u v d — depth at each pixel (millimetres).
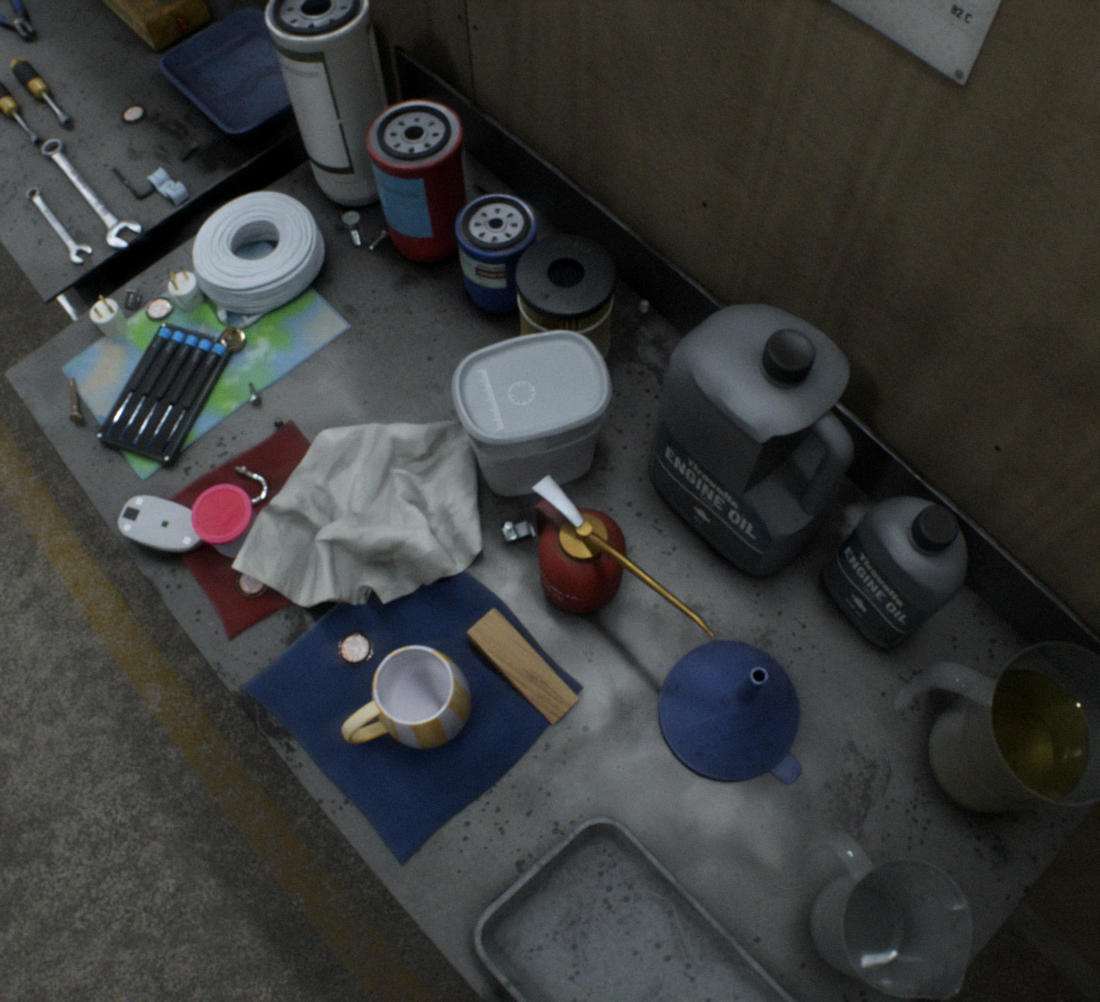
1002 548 938
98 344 1156
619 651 997
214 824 1763
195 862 1732
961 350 840
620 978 859
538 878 879
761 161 885
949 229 756
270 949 1668
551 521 963
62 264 1212
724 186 956
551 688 969
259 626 1006
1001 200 693
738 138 888
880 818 923
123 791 1785
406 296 1184
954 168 709
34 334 2236
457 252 1199
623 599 1021
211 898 1704
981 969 1650
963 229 744
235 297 1133
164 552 1040
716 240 1032
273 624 1007
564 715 969
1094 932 1410
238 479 1077
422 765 946
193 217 1399
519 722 964
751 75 815
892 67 689
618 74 963
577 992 854
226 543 983
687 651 997
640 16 873
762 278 1013
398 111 1058
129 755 1815
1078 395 758
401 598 1019
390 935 1684
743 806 930
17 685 1869
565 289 982
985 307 781
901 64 681
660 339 1158
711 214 1007
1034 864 900
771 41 768
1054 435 812
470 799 932
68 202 1258
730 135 894
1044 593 919
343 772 941
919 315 855
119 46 1396
